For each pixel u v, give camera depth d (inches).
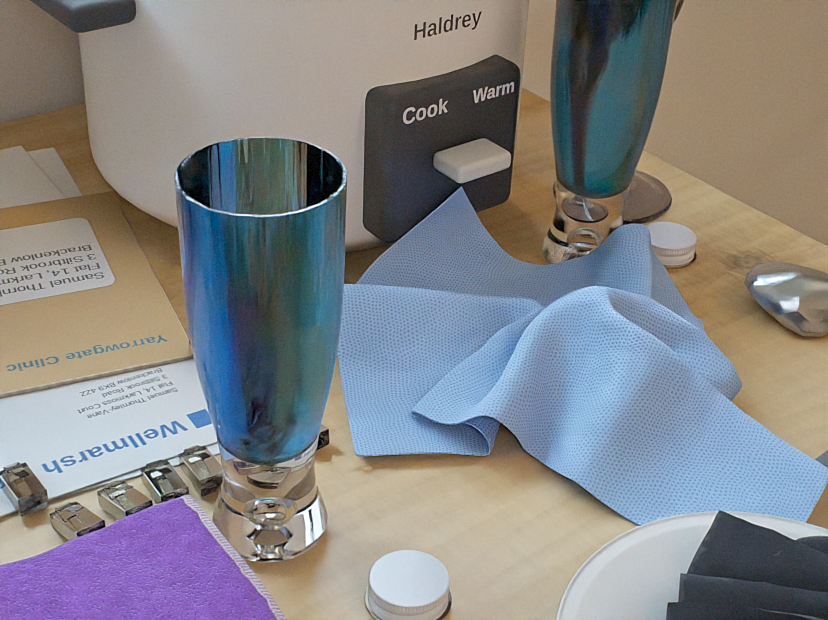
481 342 23.82
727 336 25.17
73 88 33.67
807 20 51.86
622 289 24.68
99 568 18.34
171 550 18.82
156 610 17.78
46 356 23.43
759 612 17.30
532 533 20.44
